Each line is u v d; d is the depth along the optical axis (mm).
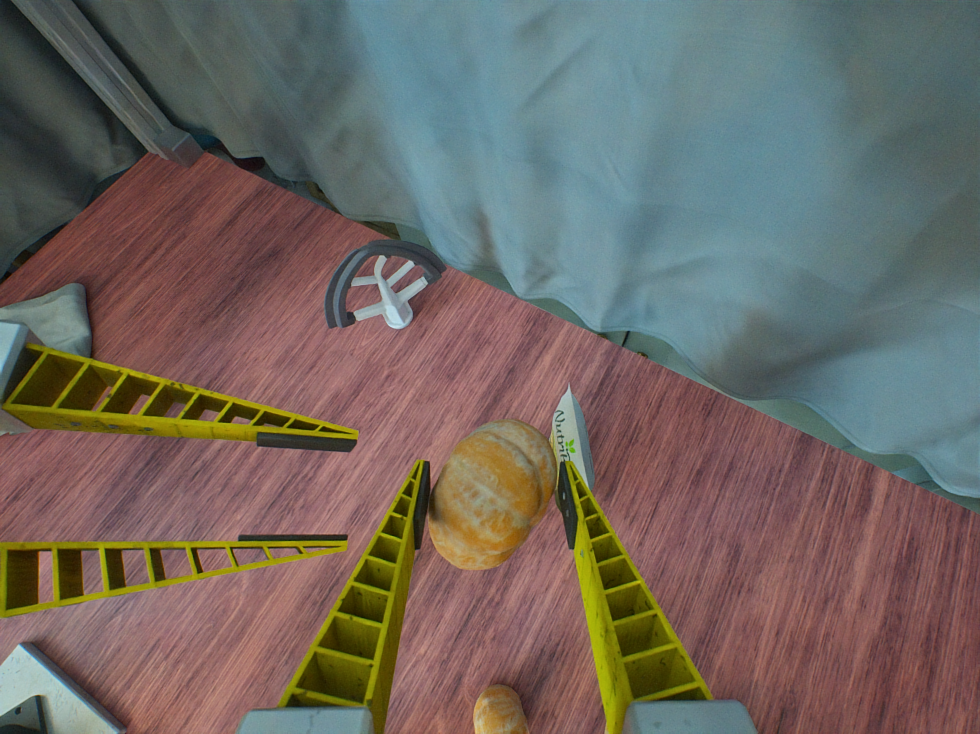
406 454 525
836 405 496
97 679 451
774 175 319
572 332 577
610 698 120
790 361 438
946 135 237
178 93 669
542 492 179
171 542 138
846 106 259
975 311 328
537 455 179
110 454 538
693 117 304
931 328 359
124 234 664
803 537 476
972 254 288
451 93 388
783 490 495
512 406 543
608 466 512
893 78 236
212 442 539
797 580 461
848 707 420
